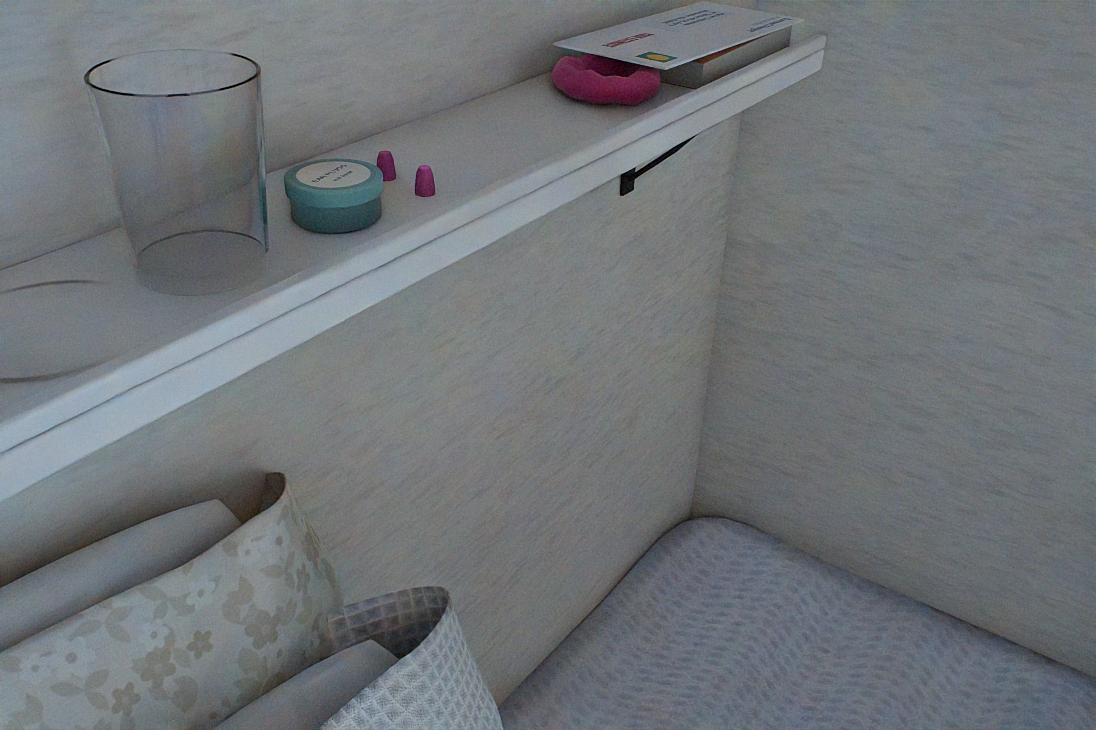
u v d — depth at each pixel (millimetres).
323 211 575
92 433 431
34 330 481
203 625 606
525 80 858
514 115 773
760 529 1472
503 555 1090
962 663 1272
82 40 533
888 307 1226
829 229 1229
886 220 1185
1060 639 1273
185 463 683
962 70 1074
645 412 1279
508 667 1187
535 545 1145
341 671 645
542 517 1137
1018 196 1092
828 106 1169
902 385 1256
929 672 1260
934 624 1327
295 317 507
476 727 668
